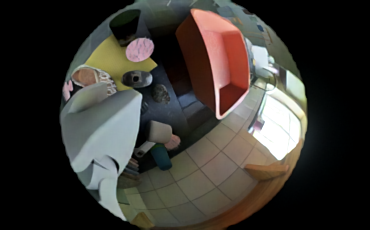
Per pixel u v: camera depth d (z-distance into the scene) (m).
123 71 0.165
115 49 0.103
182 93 0.319
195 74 0.238
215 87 0.174
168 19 0.112
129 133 0.062
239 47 0.197
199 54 0.158
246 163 0.216
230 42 0.211
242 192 0.109
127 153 0.065
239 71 0.300
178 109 0.337
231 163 0.255
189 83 0.306
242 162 0.233
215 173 0.250
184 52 0.210
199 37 0.111
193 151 0.372
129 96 0.060
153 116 0.293
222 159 0.288
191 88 0.328
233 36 0.166
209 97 0.235
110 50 0.092
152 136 0.234
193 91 0.333
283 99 0.331
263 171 0.088
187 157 0.356
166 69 0.237
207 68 0.168
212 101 0.229
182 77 0.286
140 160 0.357
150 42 0.128
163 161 0.263
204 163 0.306
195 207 0.130
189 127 0.426
